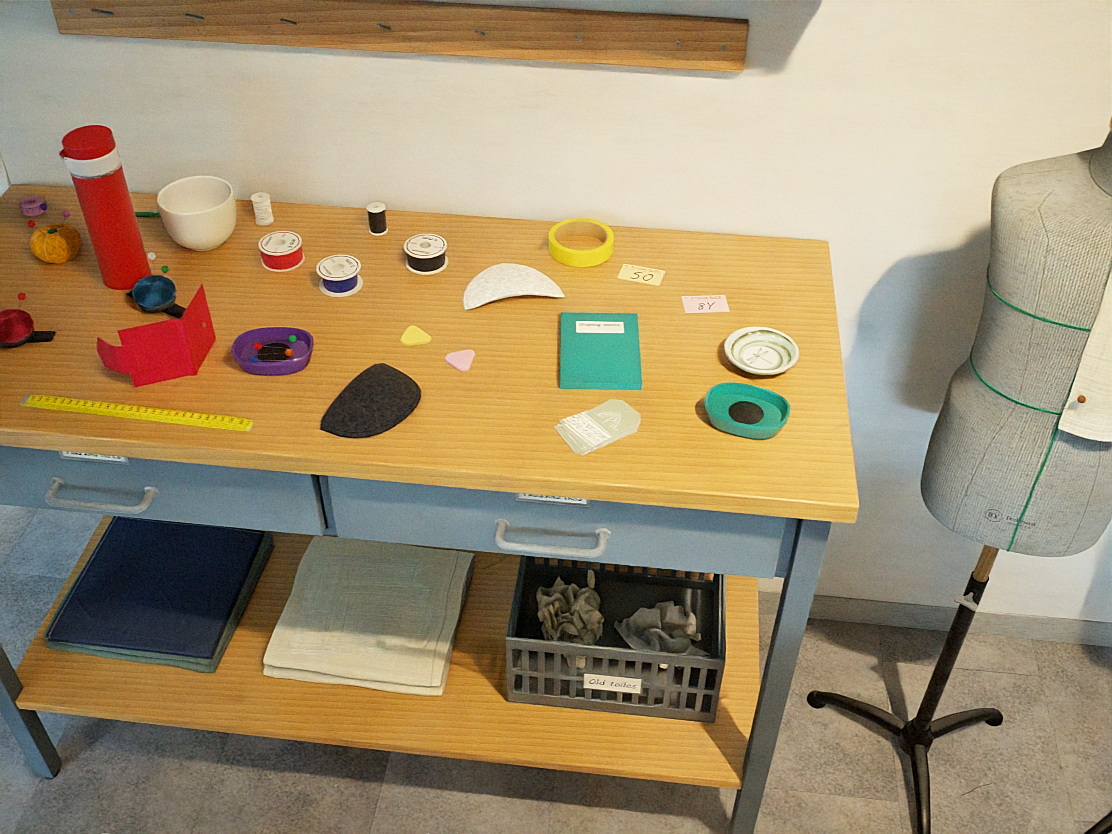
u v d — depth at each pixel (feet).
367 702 6.116
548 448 4.469
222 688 6.172
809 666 7.270
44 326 5.030
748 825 6.009
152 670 6.255
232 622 6.400
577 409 4.645
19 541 8.002
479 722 6.030
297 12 5.121
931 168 5.334
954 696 7.107
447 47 5.150
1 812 6.453
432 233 5.624
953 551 7.010
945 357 6.045
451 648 6.288
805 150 5.350
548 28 5.035
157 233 5.604
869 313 5.917
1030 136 5.170
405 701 6.123
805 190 5.489
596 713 6.078
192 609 6.366
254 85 5.461
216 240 5.400
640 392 4.729
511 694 6.072
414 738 5.953
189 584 6.491
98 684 6.182
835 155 5.348
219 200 5.575
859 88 5.117
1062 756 6.792
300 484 4.664
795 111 5.227
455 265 5.416
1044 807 6.540
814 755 6.786
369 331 5.023
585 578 6.751
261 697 6.132
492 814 6.482
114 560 6.623
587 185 5.612
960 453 4.961
